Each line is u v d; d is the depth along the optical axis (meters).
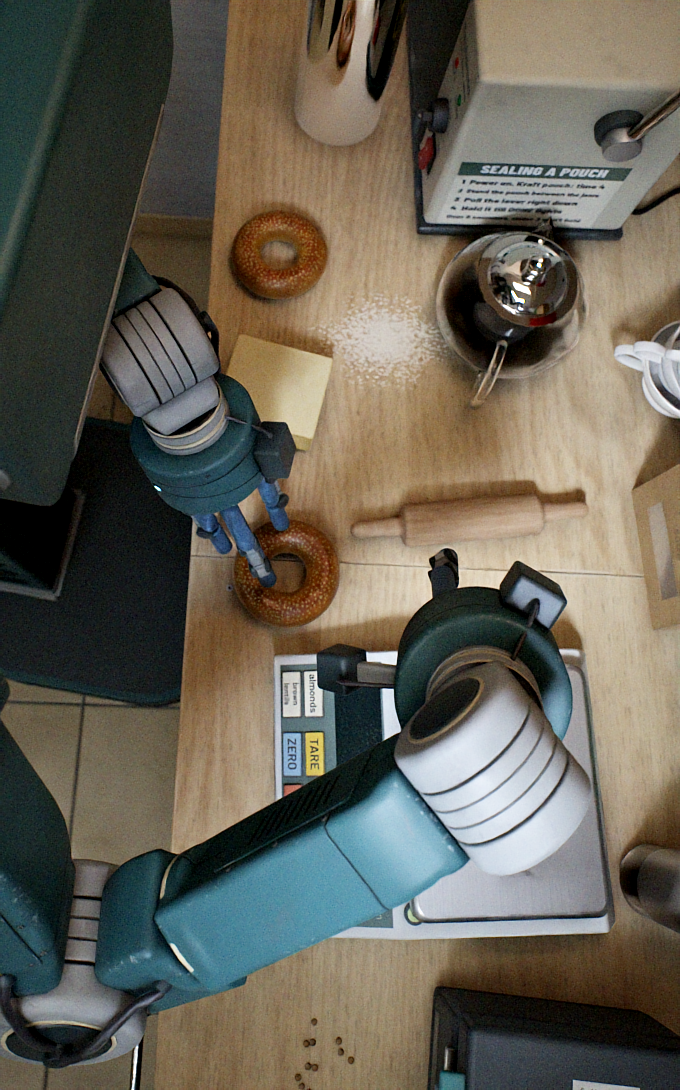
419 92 1.114
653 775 0.912
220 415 0.720
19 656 1.518
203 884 0.515
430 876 0.460
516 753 0.435
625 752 0.917
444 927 0.799
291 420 0.954
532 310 0.926
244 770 0.889
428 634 0.550
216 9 1.414
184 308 0.654
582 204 1.013
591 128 0.885
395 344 1.036
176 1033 0.818
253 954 0.506
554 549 0.976
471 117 0.870
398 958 0.847
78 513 1.590
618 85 0.829
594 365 1.045
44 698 1.743
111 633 1.538
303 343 1.031
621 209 1.024
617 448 1.016
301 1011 0.829
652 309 1.072
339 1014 0.831
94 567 1.570
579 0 0.852
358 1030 0.828
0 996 0.515
